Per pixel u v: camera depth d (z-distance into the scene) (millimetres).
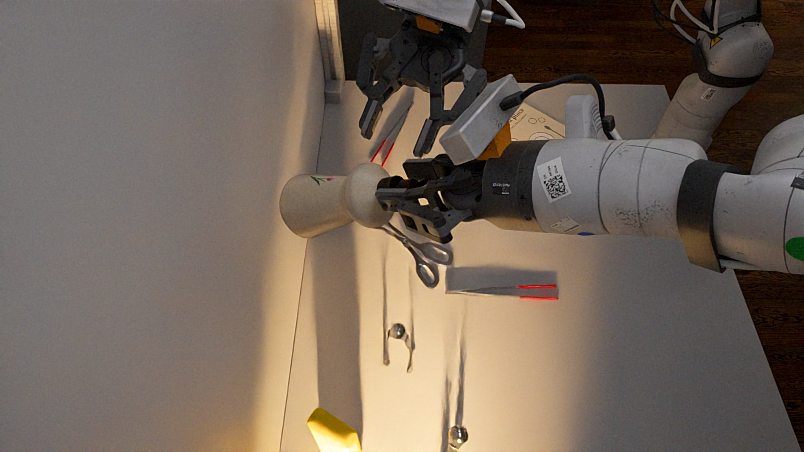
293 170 898
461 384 882
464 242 1034
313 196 582
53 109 282
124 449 360
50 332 283
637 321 945
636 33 2679
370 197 541
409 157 1152
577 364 901
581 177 389
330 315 948
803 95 2438
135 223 371
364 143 1174
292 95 881
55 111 284
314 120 1099
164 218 415
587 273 997
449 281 987
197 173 481
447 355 909
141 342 382
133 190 367
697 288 981
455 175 476
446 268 1002
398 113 1225
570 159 398
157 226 404
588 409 860
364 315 949
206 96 500
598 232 407
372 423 847
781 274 1925
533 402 866
